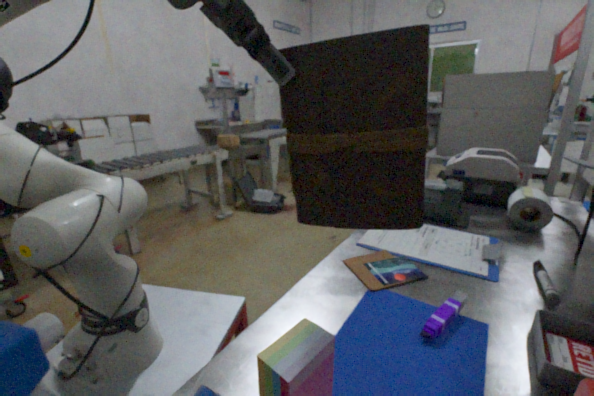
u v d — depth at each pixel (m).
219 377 0.401
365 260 0.677
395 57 0.261
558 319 0.450
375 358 0.425
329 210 0.341
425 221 0.887
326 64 0.280
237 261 2.307
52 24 3.401
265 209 3.225
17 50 3.188
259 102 5.702
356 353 0.434
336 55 0.274
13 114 3.255
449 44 6.139
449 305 0.495
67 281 2.083
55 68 3.499
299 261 2.287
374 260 0.676
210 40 5.255
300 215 0.364
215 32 5.313
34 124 1.993
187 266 2.250
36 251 0.410
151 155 2.772
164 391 0.549
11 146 0.483
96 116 3.957
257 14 6.089
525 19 5.273
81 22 3.633
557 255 0.679
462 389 0.374
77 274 0.482
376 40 0.259
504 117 1.186
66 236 0.427
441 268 0.643
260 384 0.305
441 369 0.403
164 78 4.667
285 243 2.577
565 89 5.222
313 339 0.316
